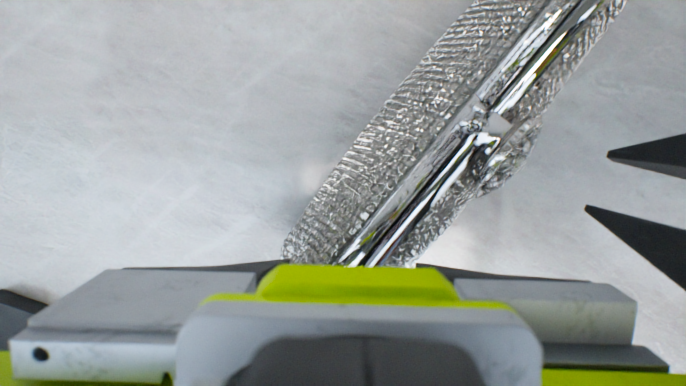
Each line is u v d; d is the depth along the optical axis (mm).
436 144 141
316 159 254
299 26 249
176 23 252
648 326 253
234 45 251
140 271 109
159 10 251
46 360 80
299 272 77
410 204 146
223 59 252
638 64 244
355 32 248
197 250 260
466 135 147
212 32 251
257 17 250
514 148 135
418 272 78
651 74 244
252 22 250
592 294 101
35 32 255
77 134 258
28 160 260
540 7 147
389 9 247
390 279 75
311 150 254
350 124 252
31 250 263
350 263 144
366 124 252
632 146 151
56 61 255
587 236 251
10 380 83
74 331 83
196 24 251
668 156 139
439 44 203
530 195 251
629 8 242
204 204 258
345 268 80
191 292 97
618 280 252
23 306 254
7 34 255
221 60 252
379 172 164
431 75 180
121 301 92
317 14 248
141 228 260
